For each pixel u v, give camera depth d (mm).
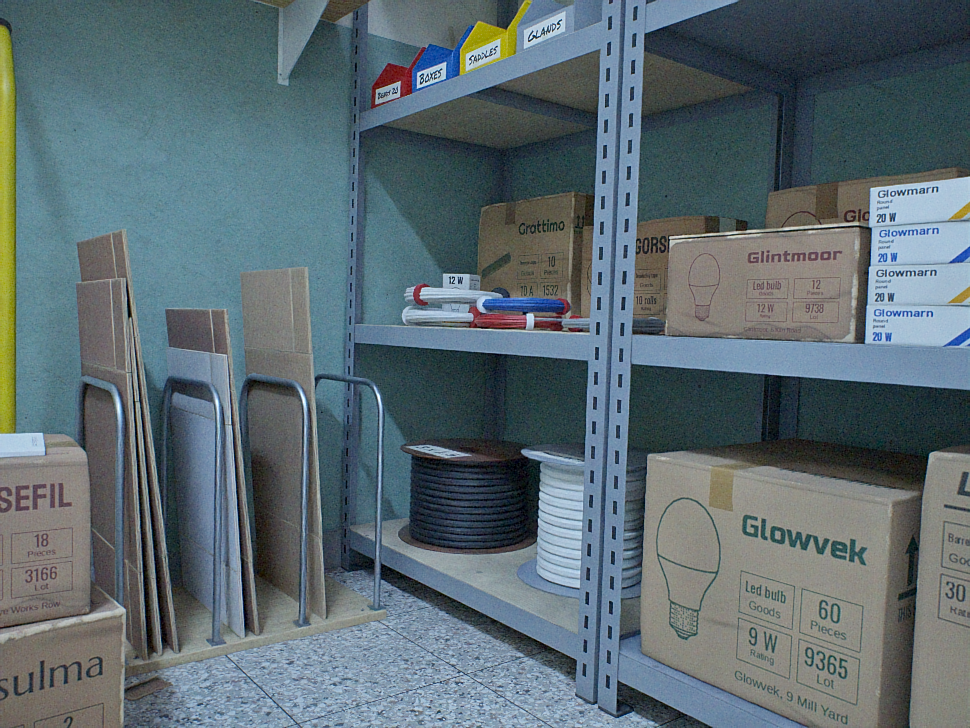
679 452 1221
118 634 937
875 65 1345
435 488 1741
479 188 2110
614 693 1216
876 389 1357
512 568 1615
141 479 1311
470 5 2057
